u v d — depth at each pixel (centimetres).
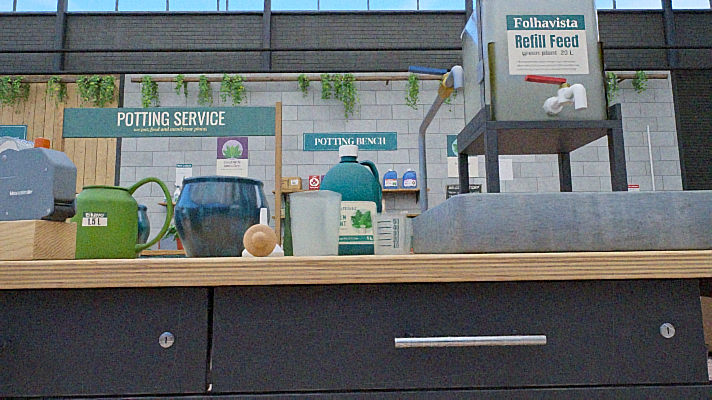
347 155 93.4
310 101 634.1
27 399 52.9
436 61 655.3
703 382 55.5
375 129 630.9
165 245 603.9
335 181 91.0
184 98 631.3
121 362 53.2
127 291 54.2
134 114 393.0
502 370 53.9
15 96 622.0
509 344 50.2
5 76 613.0
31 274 49.8
